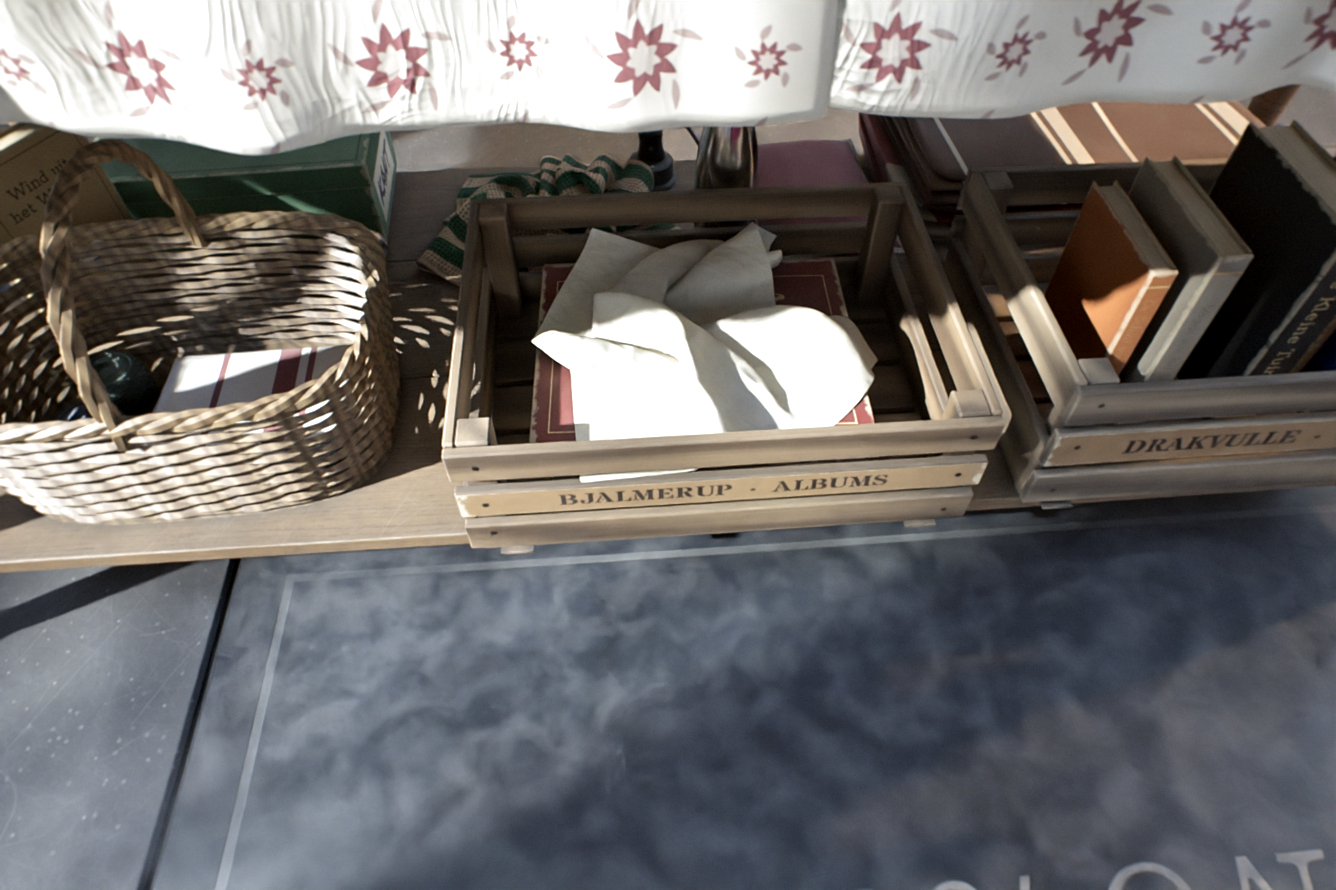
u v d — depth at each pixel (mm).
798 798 809
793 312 816
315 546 808
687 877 765
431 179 1168
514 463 697
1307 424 766
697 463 717
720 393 773
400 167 1446
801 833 789
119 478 752
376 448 835
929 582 956
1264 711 866
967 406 718
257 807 798
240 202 1008
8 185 847
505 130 1519
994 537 994
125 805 798
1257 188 795
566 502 744
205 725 846
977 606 938
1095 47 414
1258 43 410
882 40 389
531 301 996
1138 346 840
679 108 409
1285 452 868
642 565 967
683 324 771
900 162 1092
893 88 406
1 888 755
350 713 856
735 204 916
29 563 792
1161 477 812
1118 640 914
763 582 955
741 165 918
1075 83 425
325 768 822
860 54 395
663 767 826
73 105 389
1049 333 752
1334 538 997
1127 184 925
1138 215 785
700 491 748
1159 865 774
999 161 1020
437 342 972
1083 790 815
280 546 804
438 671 885
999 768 828
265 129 383
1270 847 785
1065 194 929
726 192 905
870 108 416
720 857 776
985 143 1045
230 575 958
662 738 844
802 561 972
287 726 847
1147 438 761
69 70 375
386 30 373
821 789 814
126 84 384
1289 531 1003
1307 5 399
